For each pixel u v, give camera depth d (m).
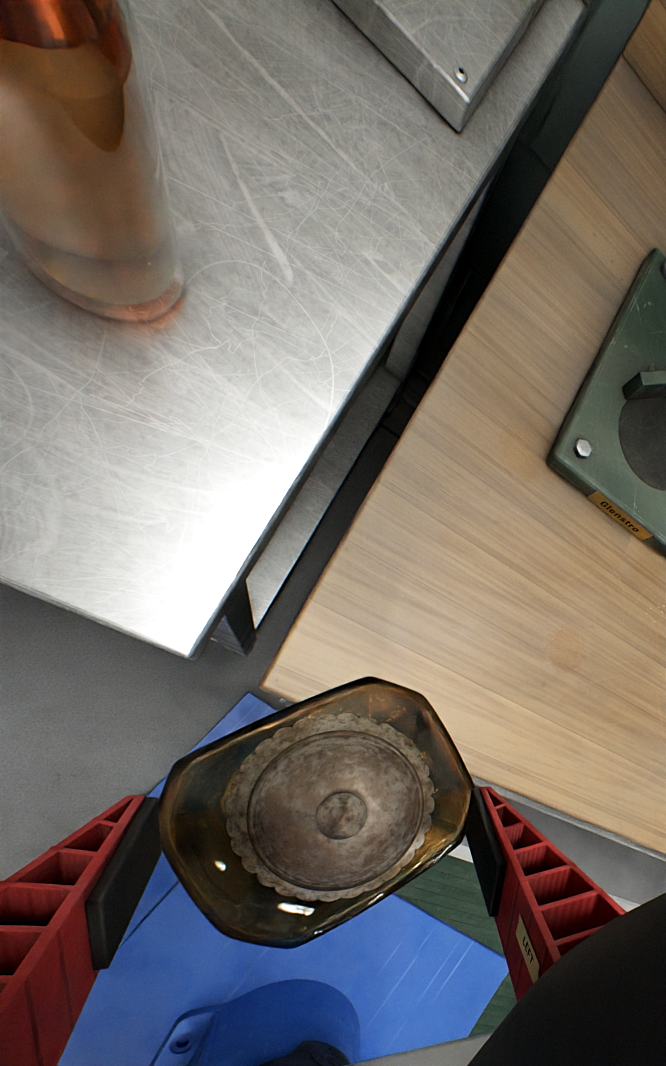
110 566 0.335
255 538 0.375
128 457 0.339
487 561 0.464
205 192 0.358
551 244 0.492
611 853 1.553
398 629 0.426
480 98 0.448
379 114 0.414
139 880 0.107
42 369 0.318
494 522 0.467
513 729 0.478
